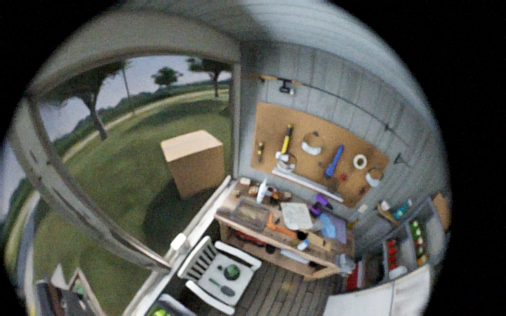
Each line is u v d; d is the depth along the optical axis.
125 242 0.454
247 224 1.057
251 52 0.472
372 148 0.462
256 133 0.975
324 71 0.351
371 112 0.320
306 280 1.359
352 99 0.368
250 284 1.456
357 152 0.575
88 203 0.297
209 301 0.858
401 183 0.365
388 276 0.419
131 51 0.140
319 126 0.653
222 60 0.507
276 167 1.106
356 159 0.591
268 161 1.116
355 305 0.547
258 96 0.743
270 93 0.683
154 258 0.680
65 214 0.188
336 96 0.413
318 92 0.494
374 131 0.387
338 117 0.530
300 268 1.317
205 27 0.207
